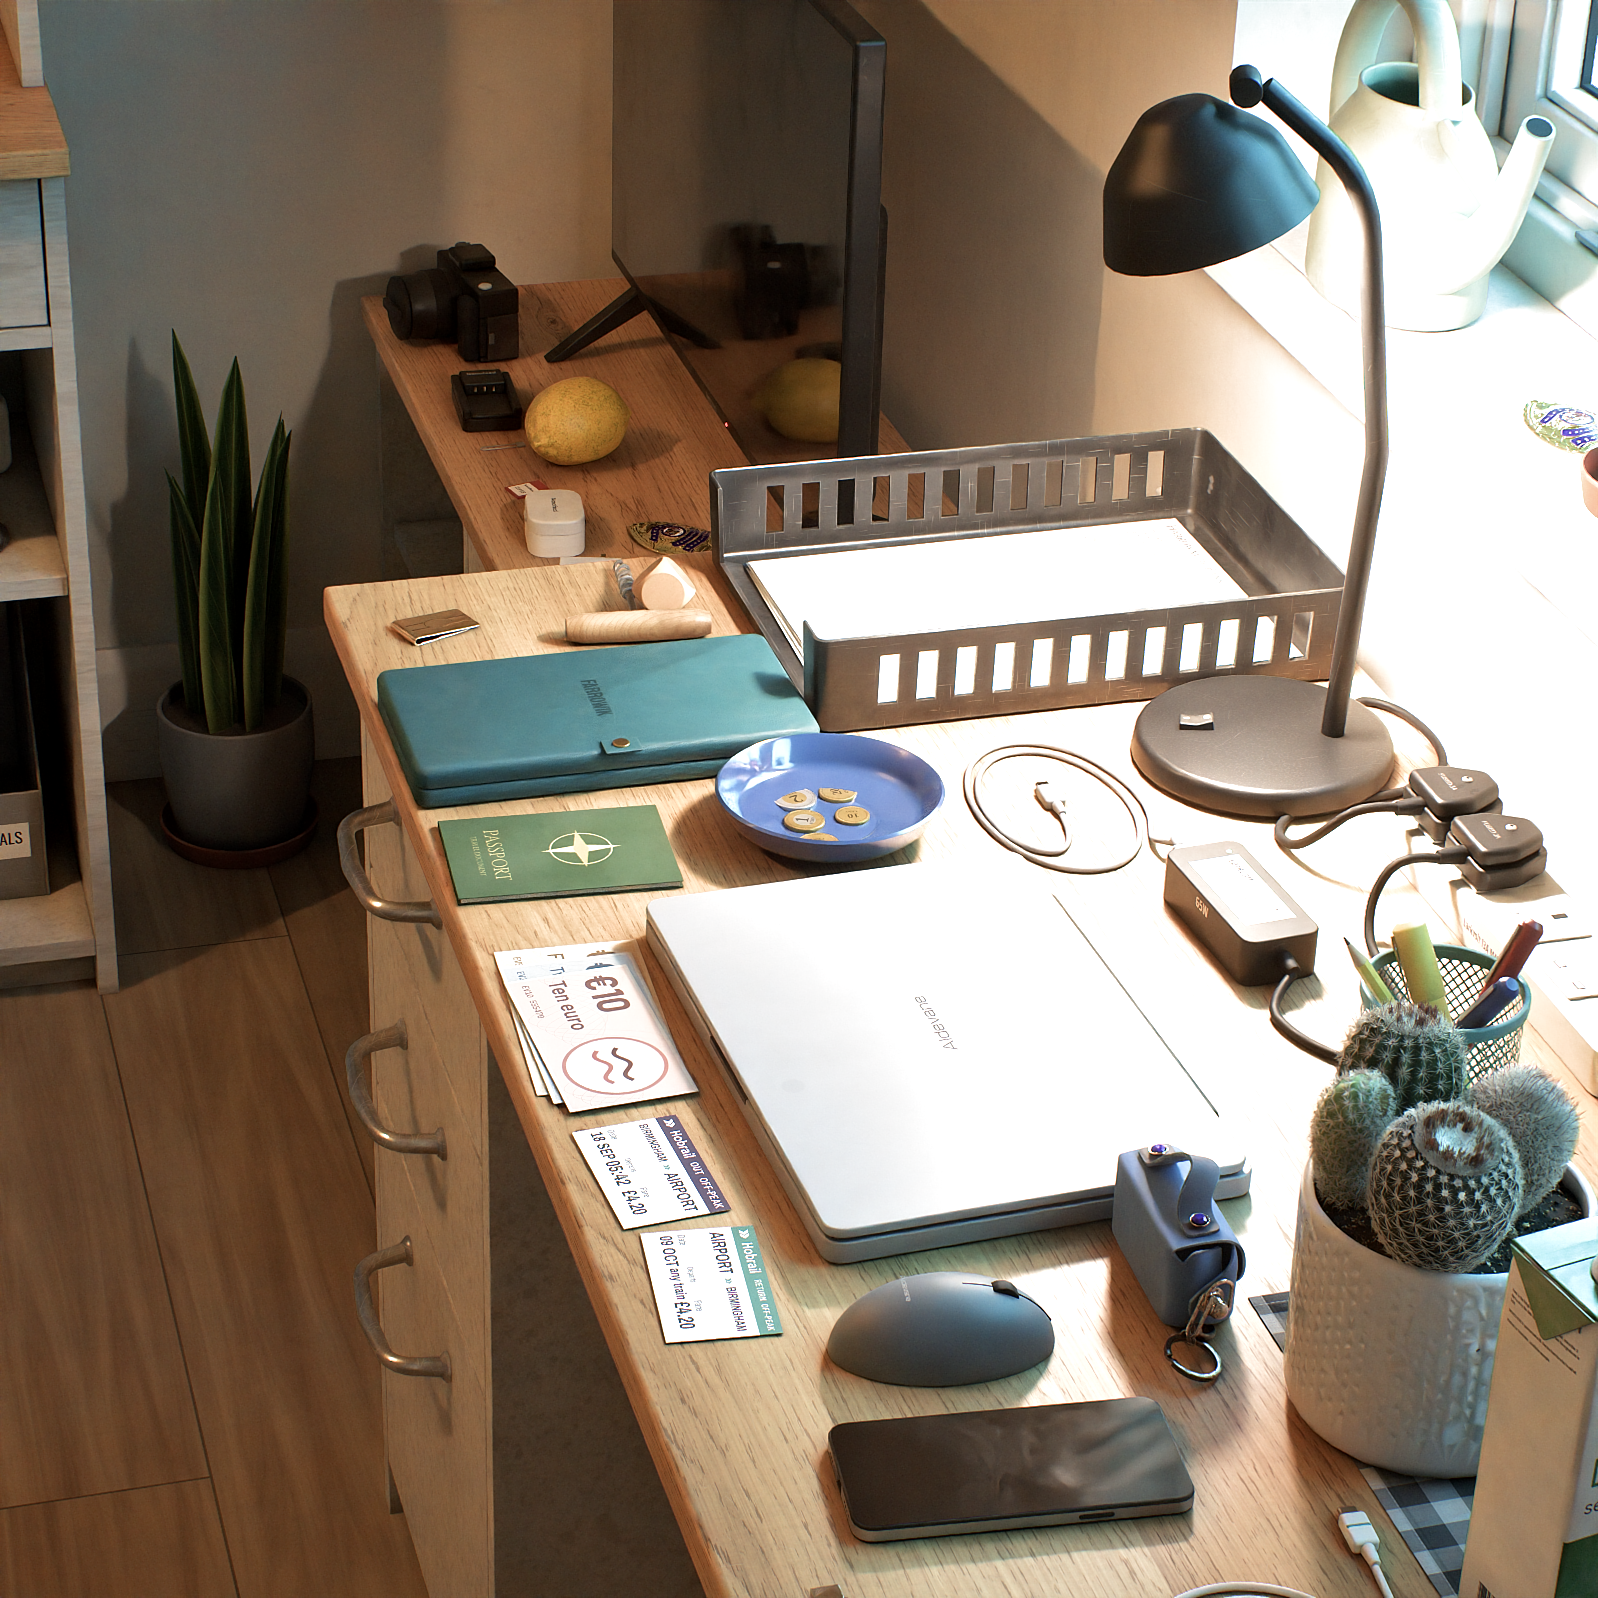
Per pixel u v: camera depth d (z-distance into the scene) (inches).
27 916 129.68
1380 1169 60.25
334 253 136.35
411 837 82.81
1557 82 94.61
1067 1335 66.16
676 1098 72.53
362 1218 118.39
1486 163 89.29
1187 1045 74.79
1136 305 105.71
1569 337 90.38
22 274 116.43
